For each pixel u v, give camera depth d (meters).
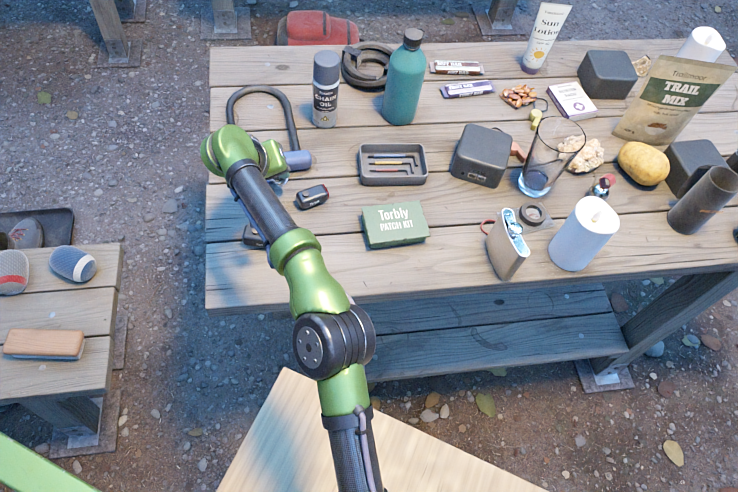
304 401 0.943
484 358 1.468
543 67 1.297
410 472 0.897
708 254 1.046
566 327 1.540
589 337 1.530
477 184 1.087
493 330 1.515
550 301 1.580
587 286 1.618
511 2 2.538
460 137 1.151
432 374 1.442
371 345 0.611
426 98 1.205
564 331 1.533
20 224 1.751
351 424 0.586
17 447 0.444
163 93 2.213
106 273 1.272
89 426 1.444
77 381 1.136
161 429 1.529
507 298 1.572
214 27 2.438
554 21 1.173
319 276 0.621
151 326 1.687
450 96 1.201
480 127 1.087
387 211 0.996
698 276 1.259
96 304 1.230
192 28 2.437
